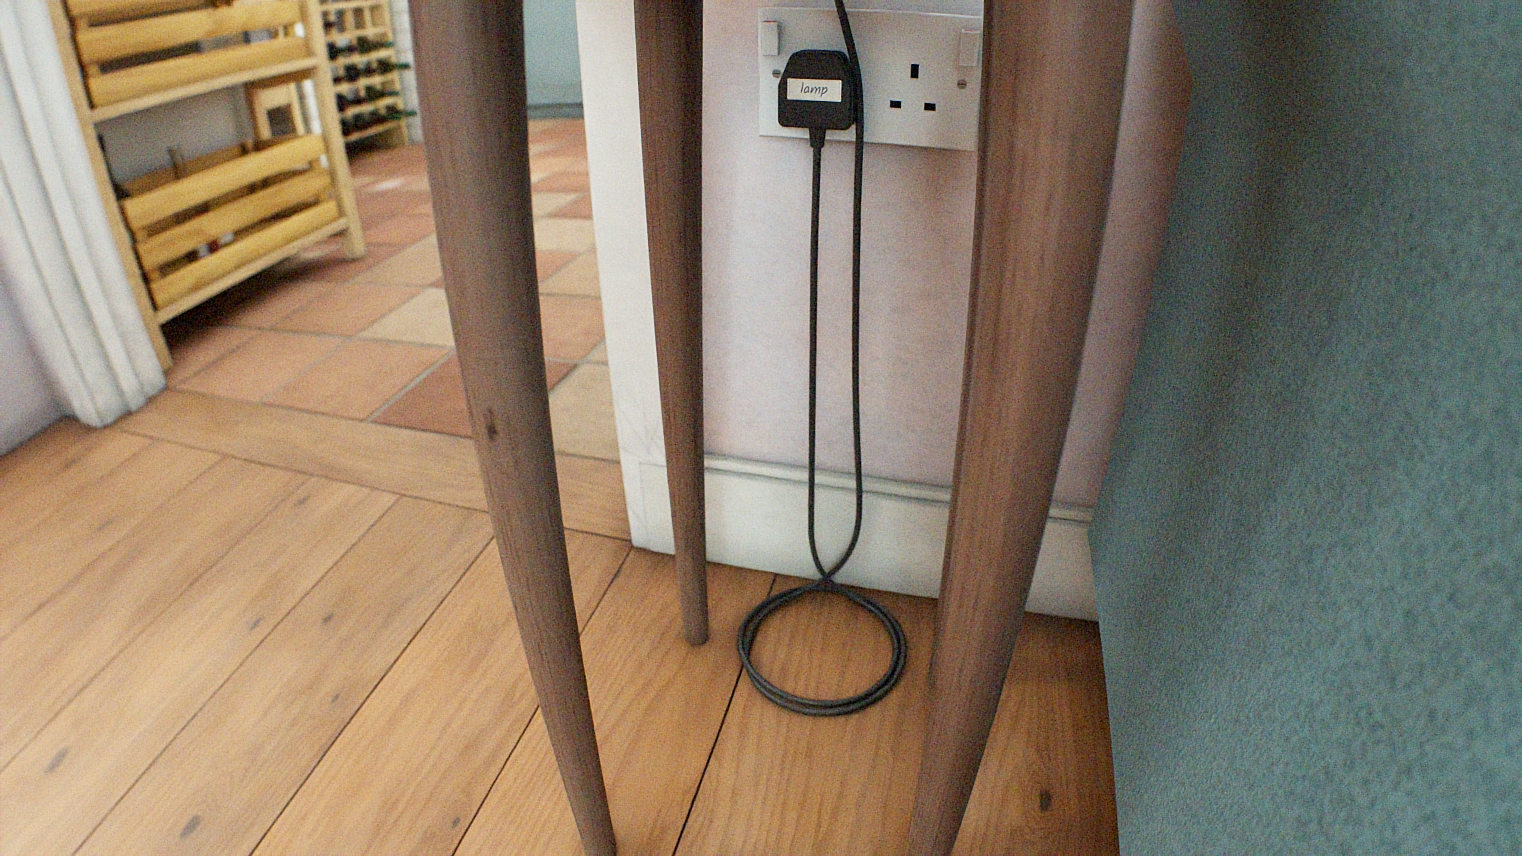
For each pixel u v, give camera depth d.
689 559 0.585
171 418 0.977
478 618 0.667
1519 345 0.131
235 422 0.965
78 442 0.919
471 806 0.504
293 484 0.839
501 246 0.245
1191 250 0.392
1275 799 0.214
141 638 0.612
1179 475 0.379
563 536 0.331
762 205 0.549
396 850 0.467
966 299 0.549
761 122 0.482
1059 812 0.501
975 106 0.443
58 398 0.973
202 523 0.769
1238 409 0.307
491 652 0.633
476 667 0.618
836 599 0.696
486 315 0.255
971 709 0.297
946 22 0.419
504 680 0.608
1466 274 0.152
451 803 0.505
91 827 0.441
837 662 0.632
